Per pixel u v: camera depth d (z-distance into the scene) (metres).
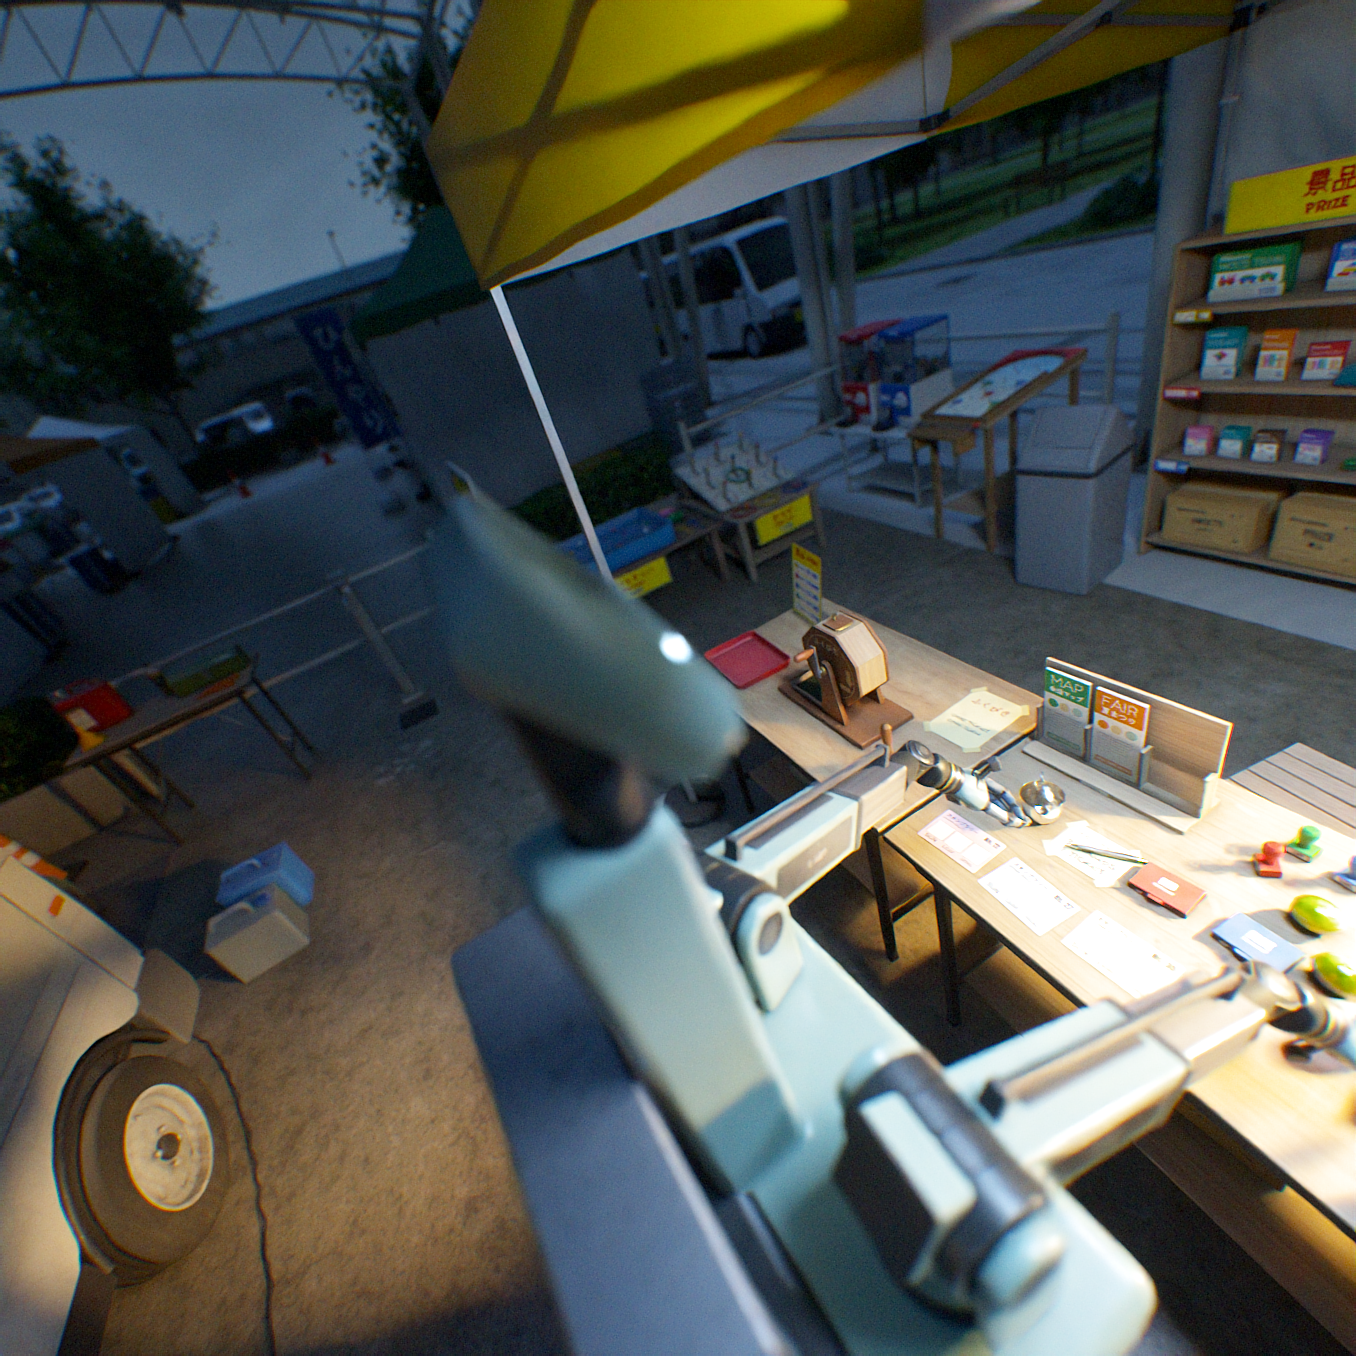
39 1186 1.437
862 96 1.885
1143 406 3.797
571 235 1.018
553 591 0.258
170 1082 1.914
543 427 1.816
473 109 1.128
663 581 4.052
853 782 1.025
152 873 3.451
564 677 0.262
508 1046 0.565
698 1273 0.403
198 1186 1.834
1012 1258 0.438
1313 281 2.395
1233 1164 1.210
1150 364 3.655
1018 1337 0.519
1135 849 1.246
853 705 1.804
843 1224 0.608
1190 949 1.076
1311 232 2.361
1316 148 2.360
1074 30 1.571
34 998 1.657
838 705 1.717
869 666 1.604
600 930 0.413
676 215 1.787
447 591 0.293
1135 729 1.284
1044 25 2.045
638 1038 0.474
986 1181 0.465
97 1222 1.541
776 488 4.176
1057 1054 0.559
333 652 4.275
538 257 1.200
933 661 1.892
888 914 1.791
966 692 1.743
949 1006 1.677
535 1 0.798
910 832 1.428
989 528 3.576
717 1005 0.509
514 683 0.261
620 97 0.732
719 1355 0.371
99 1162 1.587
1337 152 2.319
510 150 1.074
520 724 0.357
